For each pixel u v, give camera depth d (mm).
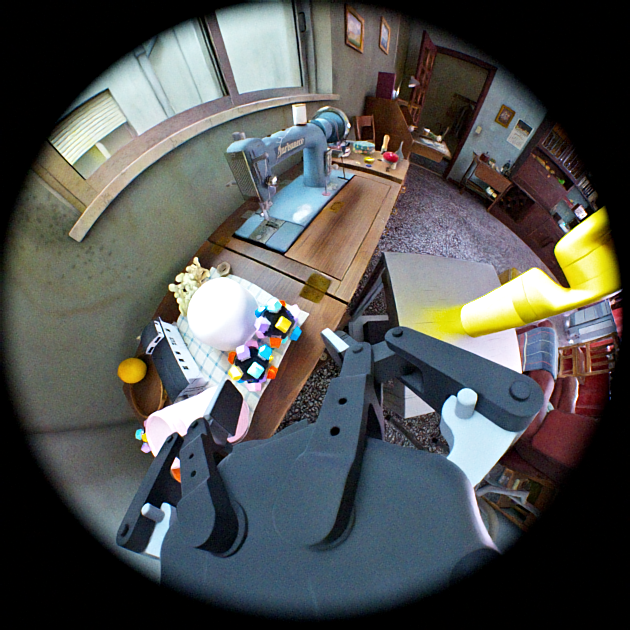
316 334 268
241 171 201
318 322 274
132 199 175
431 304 297
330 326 270
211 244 372
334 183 412
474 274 310
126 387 251
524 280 116
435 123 1486
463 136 906
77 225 84
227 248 365
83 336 157
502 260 1089
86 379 163
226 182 370
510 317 148
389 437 750
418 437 716
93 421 164
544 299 80
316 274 305
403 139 724
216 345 215
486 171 946
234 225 386
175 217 299
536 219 749
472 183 1348
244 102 266
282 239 338
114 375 255
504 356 225
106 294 202
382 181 421
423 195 1497
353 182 421
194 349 275
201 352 272
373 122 694
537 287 91
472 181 1368
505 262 1076
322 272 310
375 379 61
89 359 175
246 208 410
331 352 93
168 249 327
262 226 361
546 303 78
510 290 145
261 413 229
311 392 905
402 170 425
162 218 267
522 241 1180
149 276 305
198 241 407
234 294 218
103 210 122
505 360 221
